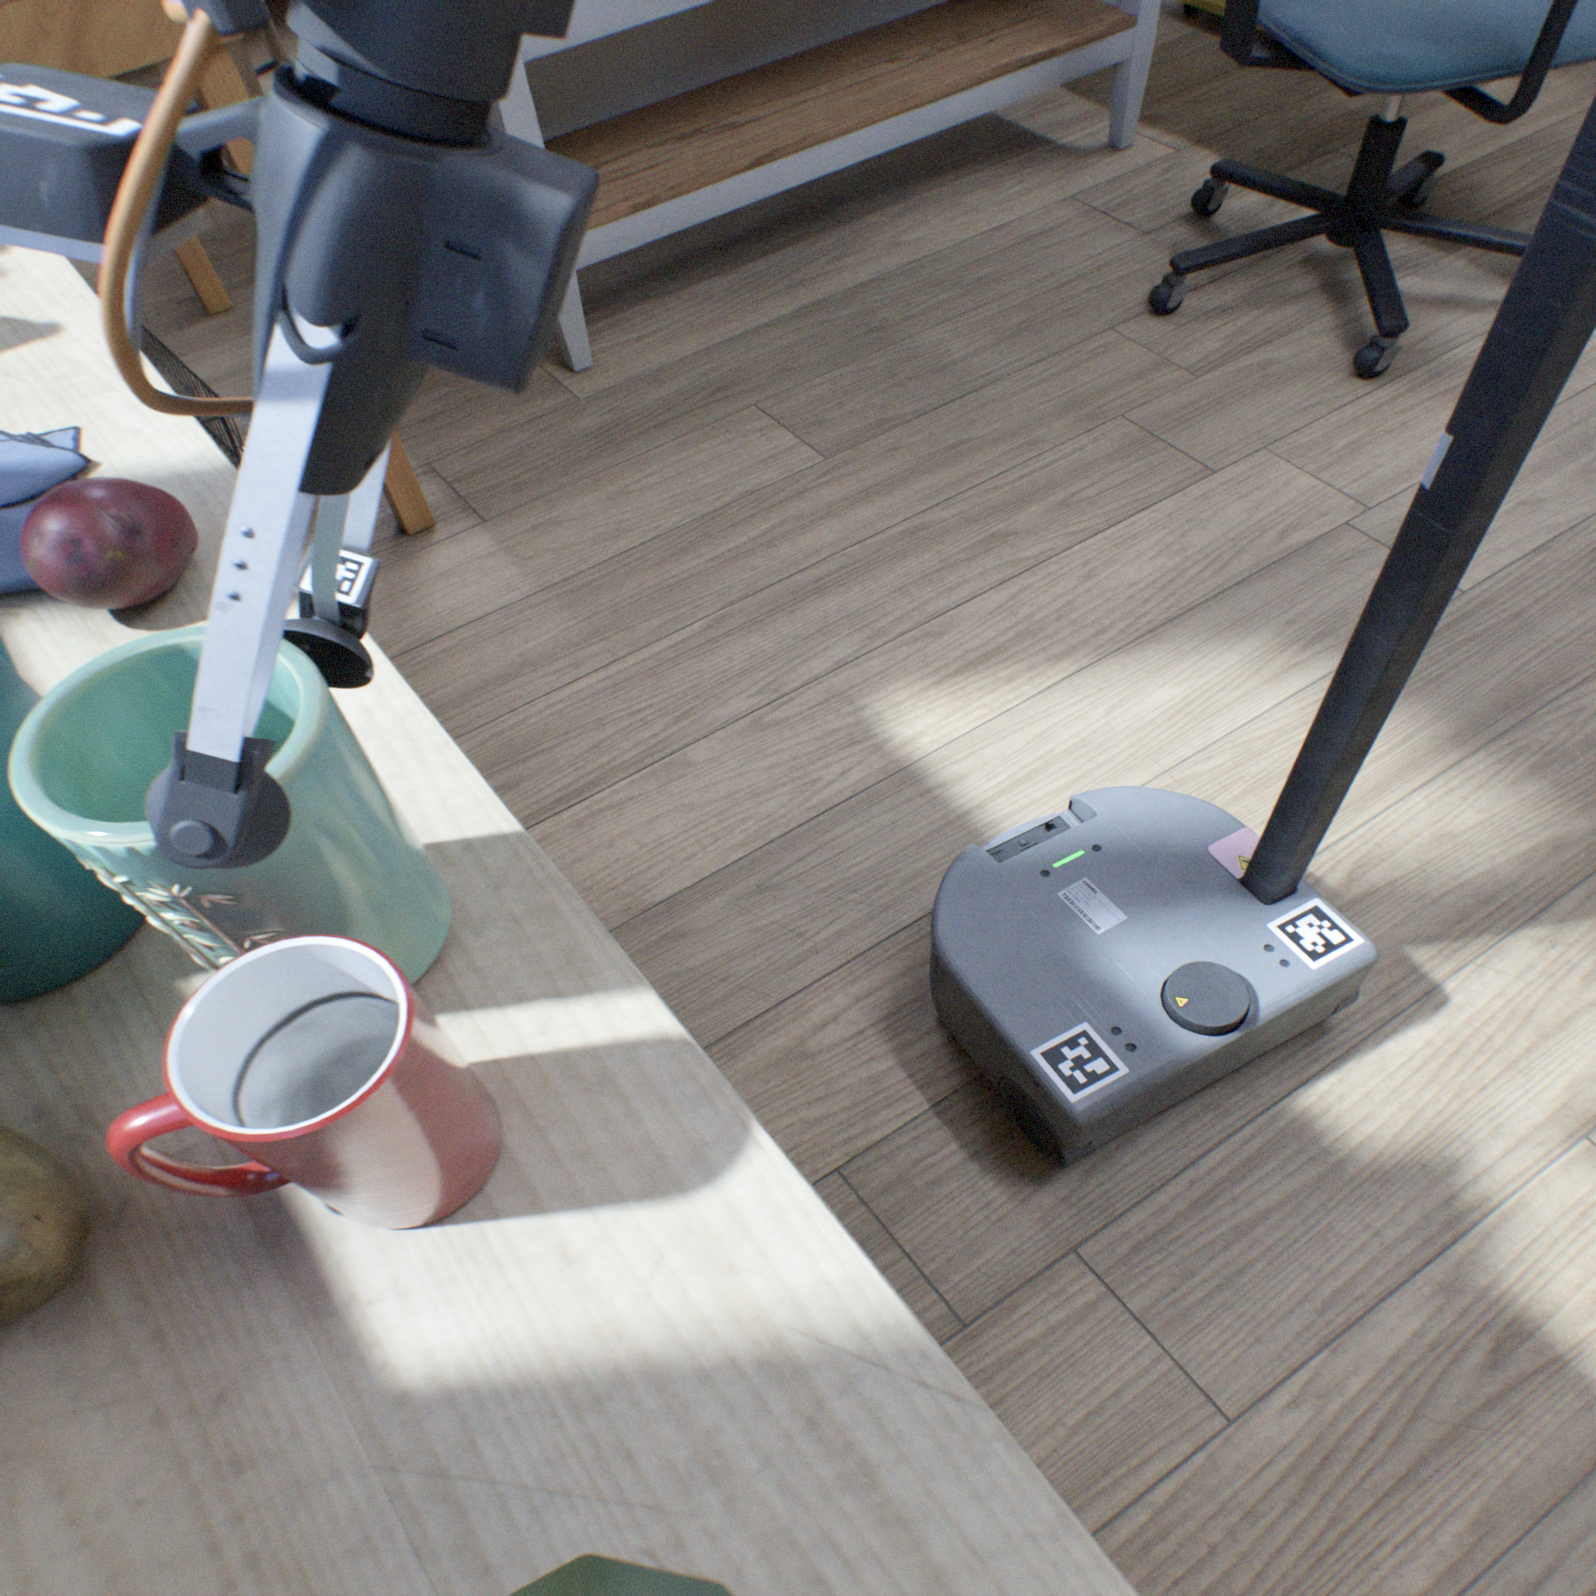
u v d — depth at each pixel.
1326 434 1.850
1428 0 1.681
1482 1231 1.141
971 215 2.304
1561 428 1.821
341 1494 0.409
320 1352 0.437
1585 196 0.606
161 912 0.432
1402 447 1.820
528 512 1.868
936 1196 1.197
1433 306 2.028
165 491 0.682
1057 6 2.244
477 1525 0.401
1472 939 1.324
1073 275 2.158
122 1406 0.431
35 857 0.490
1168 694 1.562
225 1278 0.455
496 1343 0.435
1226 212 2.248
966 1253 1.162
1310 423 1.870
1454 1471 1.027
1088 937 1.179
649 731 1.585
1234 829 1.242
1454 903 1.352
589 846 1.481
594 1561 0.203
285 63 0.279
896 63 2.147
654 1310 0.438
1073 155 2.414
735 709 1.597
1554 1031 1.254
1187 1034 1.111
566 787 1.538
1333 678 0.942
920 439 1.909
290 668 0.426
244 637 0.322
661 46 2.060
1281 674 1.569
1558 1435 1.037
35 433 0.792
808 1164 1.225
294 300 0.283
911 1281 1.150
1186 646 1.610
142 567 0.648
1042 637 1.637
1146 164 2.375
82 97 0.286
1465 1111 1.211
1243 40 1.694
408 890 0.489
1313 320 2.028
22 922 0.500
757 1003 1.337
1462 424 0.731
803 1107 1.261
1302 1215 1.161
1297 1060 1.255
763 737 1.565
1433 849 1.396
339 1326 0.442
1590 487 1.740
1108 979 1.150
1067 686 1.582
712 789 1.520
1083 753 1.514
